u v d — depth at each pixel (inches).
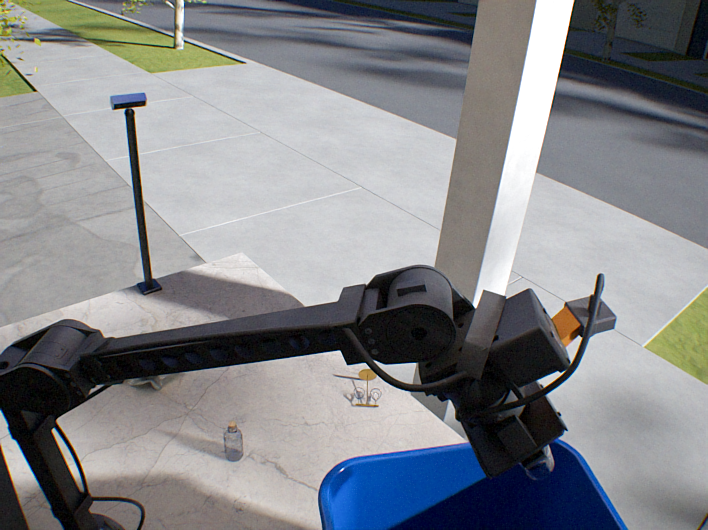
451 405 60.15
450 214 51.71
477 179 48.02
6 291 107.15
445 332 17.52
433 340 17.73
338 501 29.28
